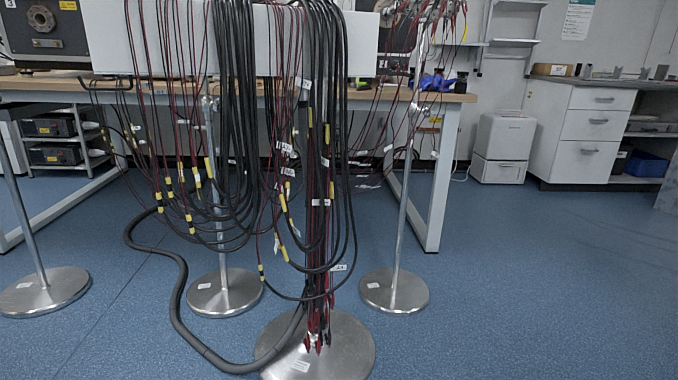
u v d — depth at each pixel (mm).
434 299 1464
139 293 1428
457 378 1113
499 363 1172
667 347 1263
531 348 1237
